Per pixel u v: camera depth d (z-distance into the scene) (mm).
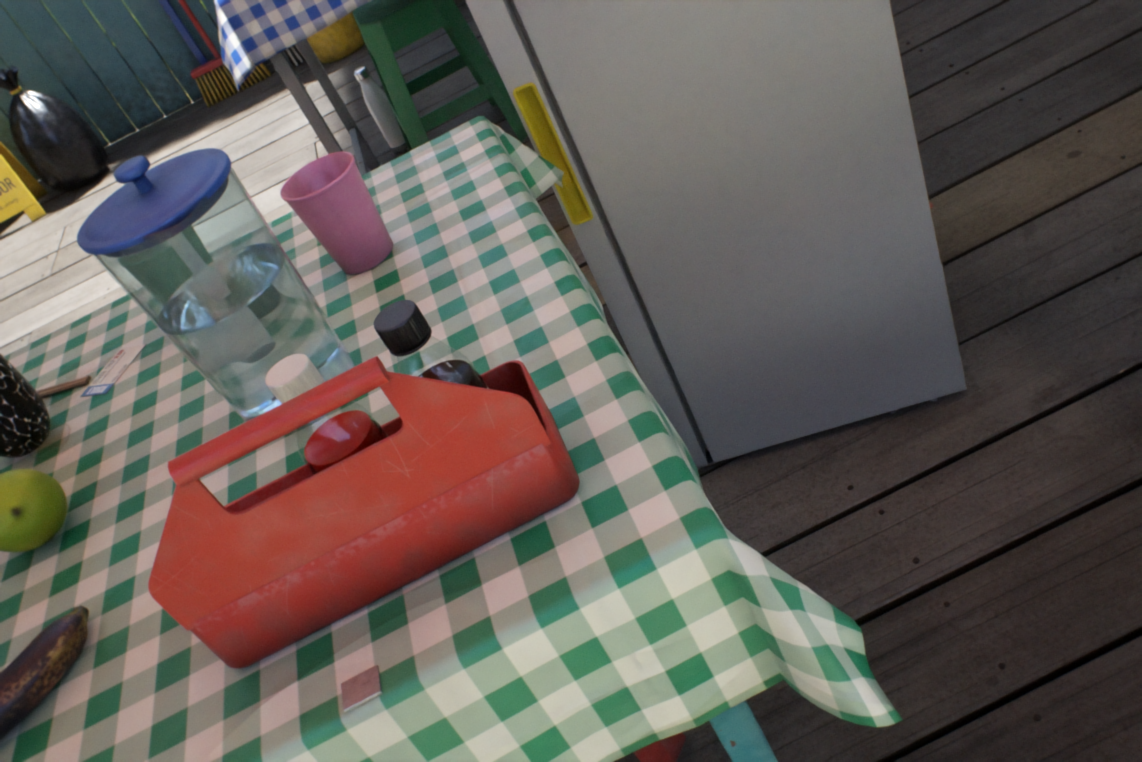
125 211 714
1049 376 1537
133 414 941
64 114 3902
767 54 1213
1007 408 1522
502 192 992
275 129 3709
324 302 963
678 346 1488
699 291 1426
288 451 802
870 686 619
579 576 593
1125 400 1458
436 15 2635
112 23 4094
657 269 1401
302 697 607
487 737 614
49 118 3855
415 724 596
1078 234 1739
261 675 633
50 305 3269
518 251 896
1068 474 1404
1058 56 2153
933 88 2245
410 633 611
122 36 4128
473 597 613
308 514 588
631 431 668
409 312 586
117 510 832
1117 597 1252
